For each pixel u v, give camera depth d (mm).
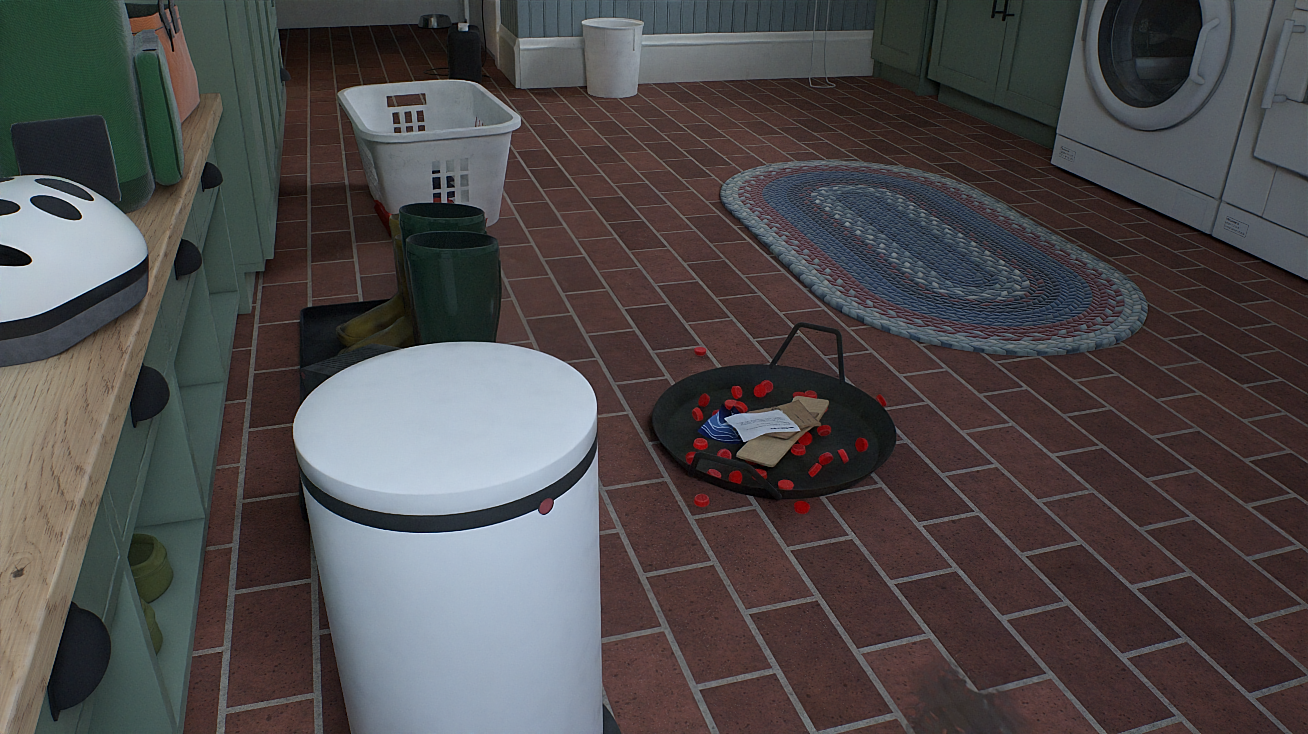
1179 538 1417
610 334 1974
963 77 3672
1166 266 2396
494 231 2483
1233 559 1374
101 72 1106
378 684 853
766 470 1550
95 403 782
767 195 2767
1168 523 1451
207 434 1455
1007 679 1165
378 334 1800
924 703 1130
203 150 1478
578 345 1928
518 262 2303
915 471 1561
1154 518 1460
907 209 2693
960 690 1147
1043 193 2896
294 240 2400
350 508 764
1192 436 1675
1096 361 1922
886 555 1371
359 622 826
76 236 841
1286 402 1790
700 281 2229
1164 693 1146
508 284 2188
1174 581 1330
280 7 5145
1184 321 2103
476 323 1426
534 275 2235
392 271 2237
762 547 1382
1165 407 1765
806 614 1262
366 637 831
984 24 3523
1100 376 1867
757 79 4235
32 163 1095
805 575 1332
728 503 1473
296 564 1322
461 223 1485
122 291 878
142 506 1241
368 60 4434
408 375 888
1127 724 1104
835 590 1304
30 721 522
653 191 2803
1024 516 1459
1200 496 1514
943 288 2204
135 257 886
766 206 2681
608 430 1649
